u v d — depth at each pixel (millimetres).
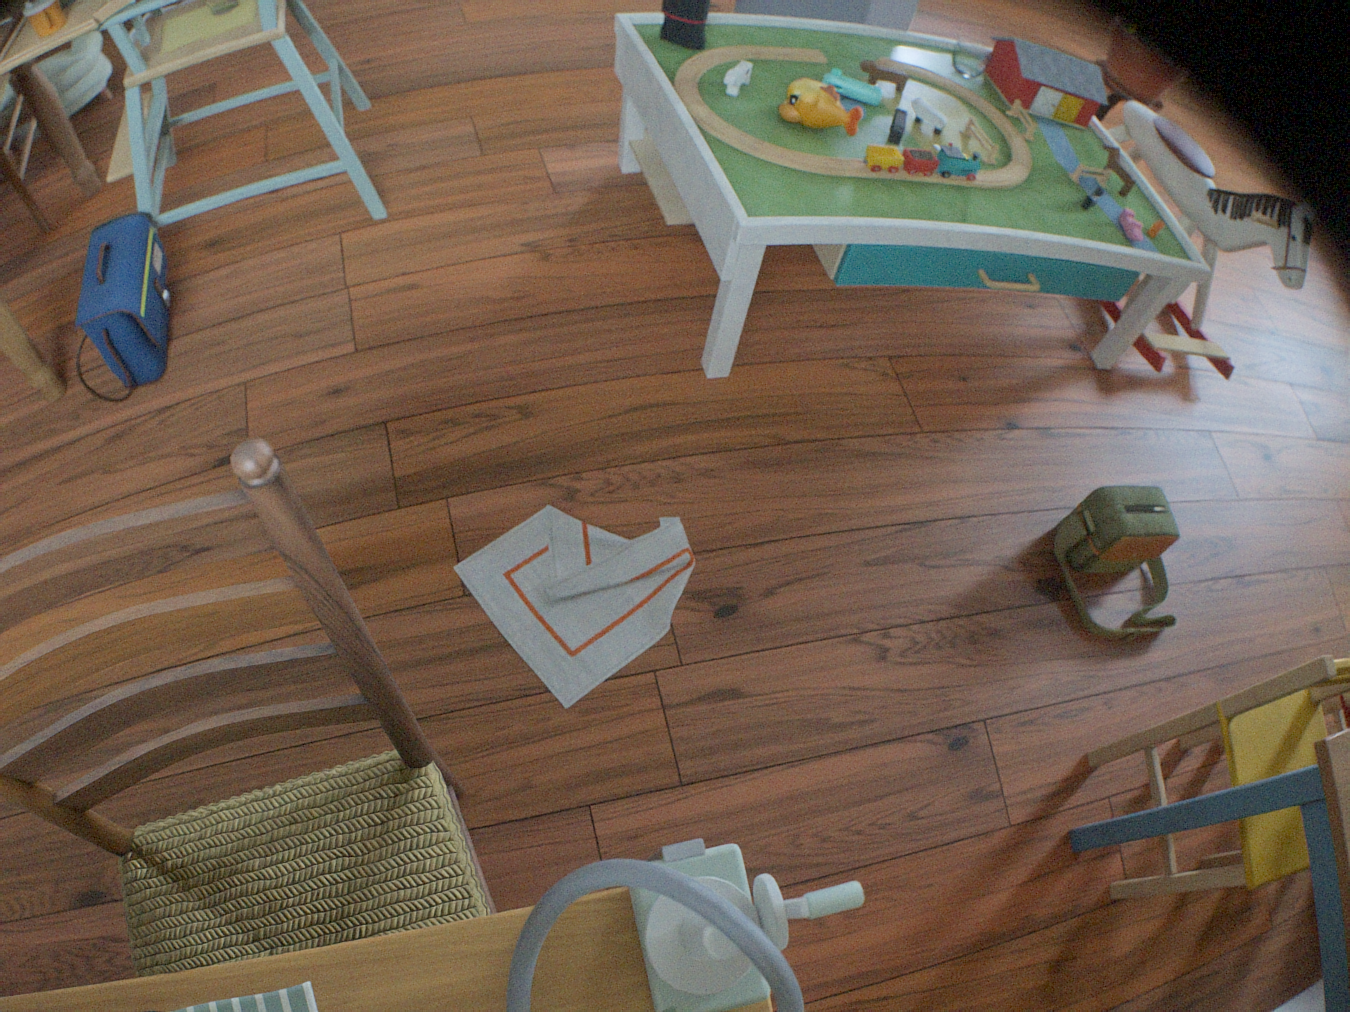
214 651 1429
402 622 1434
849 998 1331
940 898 1355
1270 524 1487
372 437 1494
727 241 1126
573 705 1410
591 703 1410
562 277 1557
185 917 910
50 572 489
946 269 1174
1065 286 1204
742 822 1378
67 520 1479
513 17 1760
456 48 1728
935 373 1524
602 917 614
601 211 1593
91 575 512
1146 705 1409
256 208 1614
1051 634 1431
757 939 487
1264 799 834
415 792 932
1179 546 1468
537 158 1627
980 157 1132
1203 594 1451
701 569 1447
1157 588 1439
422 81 1696
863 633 1429
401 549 1456
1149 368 1551
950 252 1126
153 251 1392
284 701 1414
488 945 611
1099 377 1538
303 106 1688
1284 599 1454
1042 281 1194
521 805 1384
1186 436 1519
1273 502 1498
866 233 1081
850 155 1117
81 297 1283
